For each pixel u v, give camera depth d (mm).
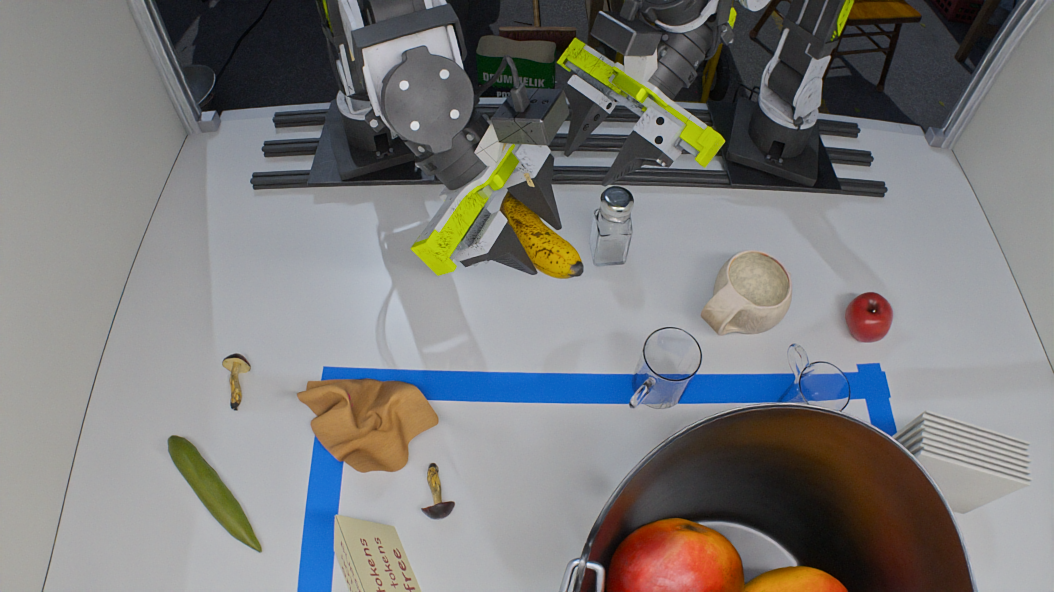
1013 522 600
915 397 701
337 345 749
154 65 833
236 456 669
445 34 429
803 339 751
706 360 737
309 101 2246
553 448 680
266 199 879
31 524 560
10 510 531
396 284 797
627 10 477
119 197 775
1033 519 600
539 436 688
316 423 637
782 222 854
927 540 431
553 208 563
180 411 697
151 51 808
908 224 858
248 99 2270
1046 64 705
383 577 537
